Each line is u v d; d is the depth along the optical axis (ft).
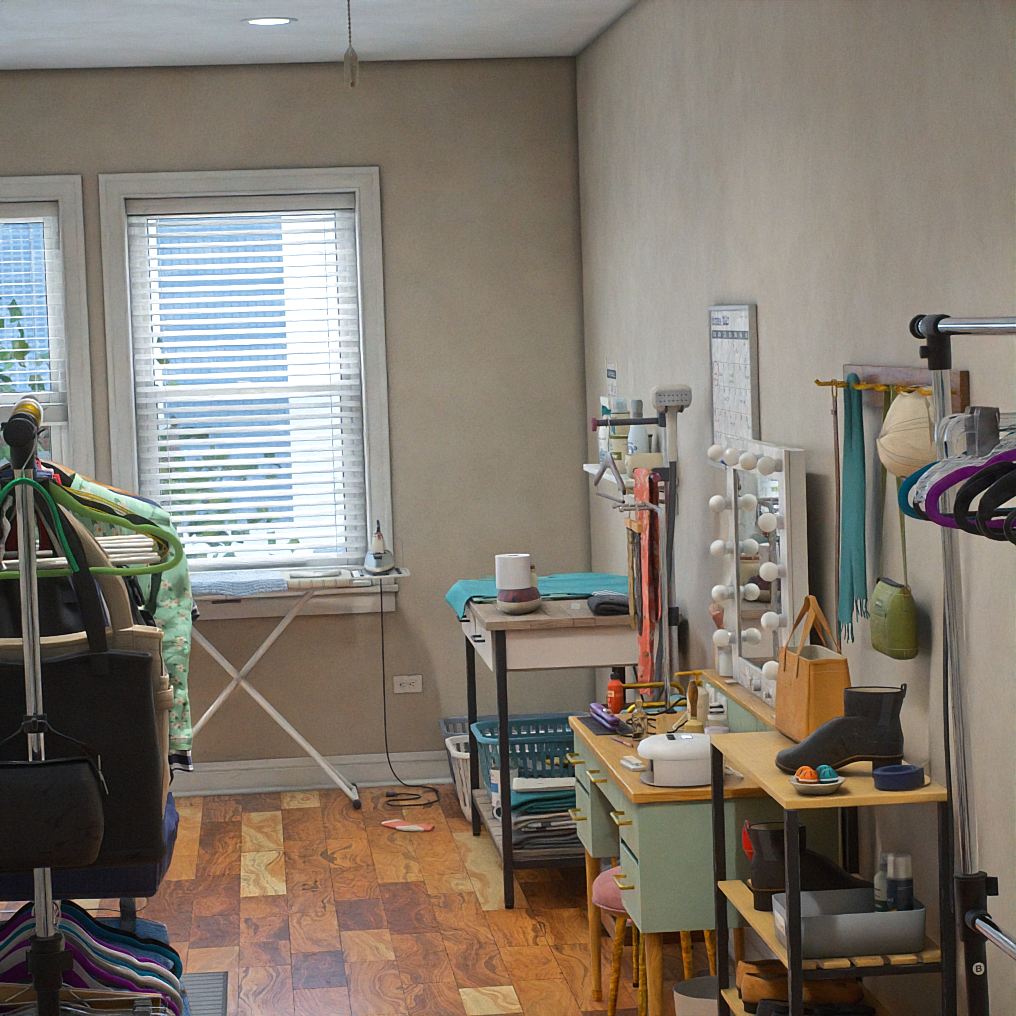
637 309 28.475
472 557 33.179
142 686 12.253
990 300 14.895
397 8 27.338
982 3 14.811
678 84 25.207
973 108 15.080
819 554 19.725
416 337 32.915
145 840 12.295
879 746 16.270
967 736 12.117
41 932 11.906
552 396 33.142
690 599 25.746
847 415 17.811
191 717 32.955
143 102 32.371
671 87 25.624
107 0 25.891
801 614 17.910
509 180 32.899
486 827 28.003
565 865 26.018
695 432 25.053
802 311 19.975
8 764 11.692
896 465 15.951
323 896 26.841
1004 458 9.592
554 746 29.510
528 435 33.145
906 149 16.642
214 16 27.488
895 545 17.356
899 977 17.740
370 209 32.700
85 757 11.755
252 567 33.460
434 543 33.117
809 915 16.619
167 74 32.377
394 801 32.100
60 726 12.186
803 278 19.890
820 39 18.973
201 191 32.487
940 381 11.987
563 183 32.971
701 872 18.732
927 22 16.009
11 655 12.333
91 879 12.768
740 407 22.415
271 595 32.857
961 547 15.726
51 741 12.179
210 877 27.973
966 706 12.109
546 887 26.907
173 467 33.006
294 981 23.368
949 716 16.162
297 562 33.452
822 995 17.632
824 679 17.467
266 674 33.014
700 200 24.252
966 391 15.399
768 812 18.751
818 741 16.434
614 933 22.878
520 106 32.849
